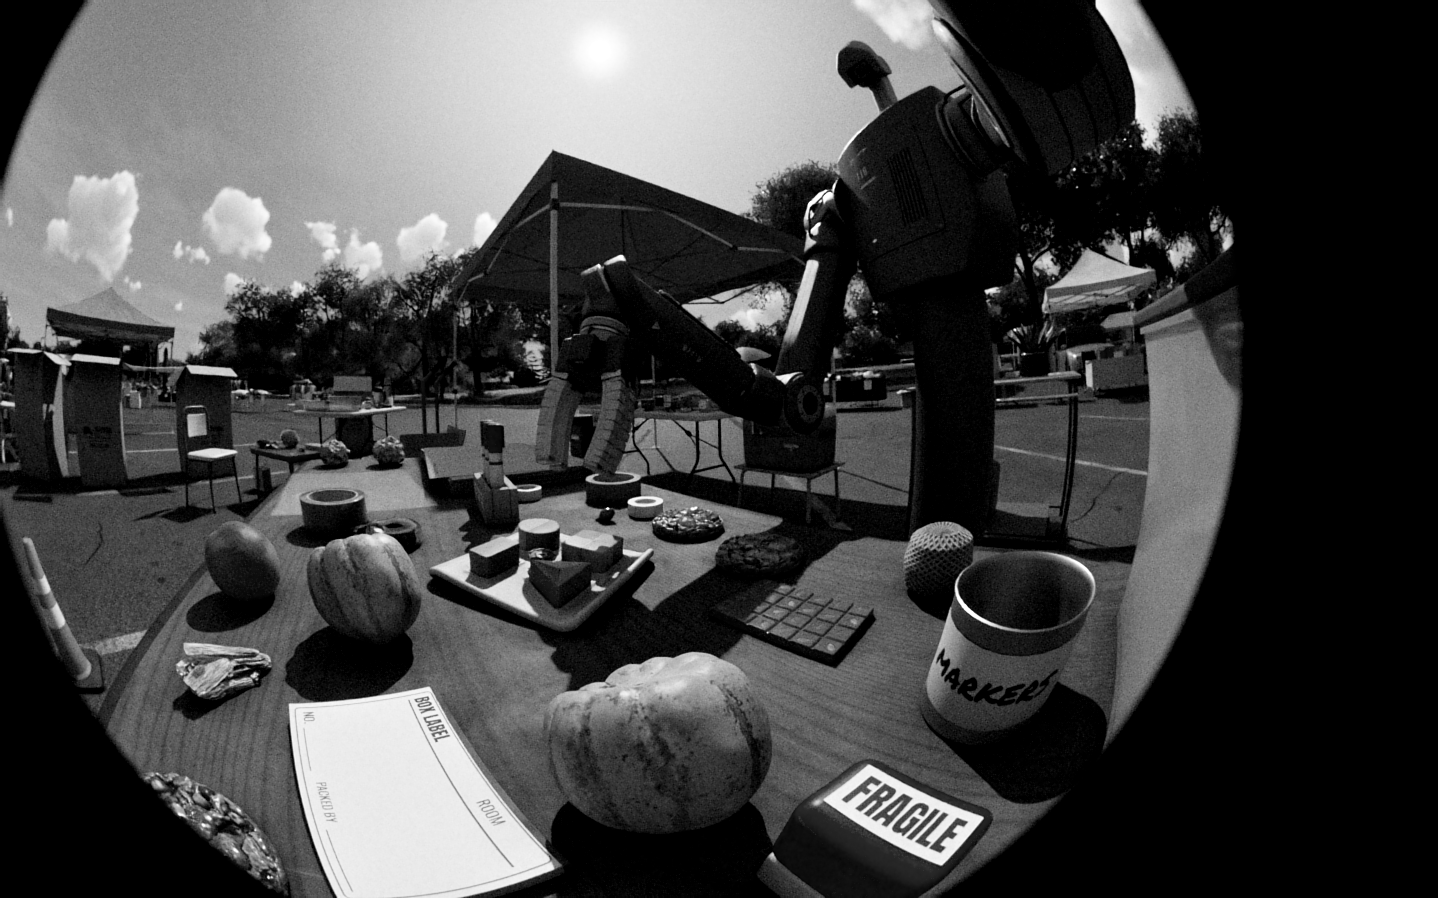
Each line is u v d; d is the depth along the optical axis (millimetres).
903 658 162
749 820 77
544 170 2211
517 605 291
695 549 435
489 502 540
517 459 919
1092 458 1491
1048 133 72
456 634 251
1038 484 1616
